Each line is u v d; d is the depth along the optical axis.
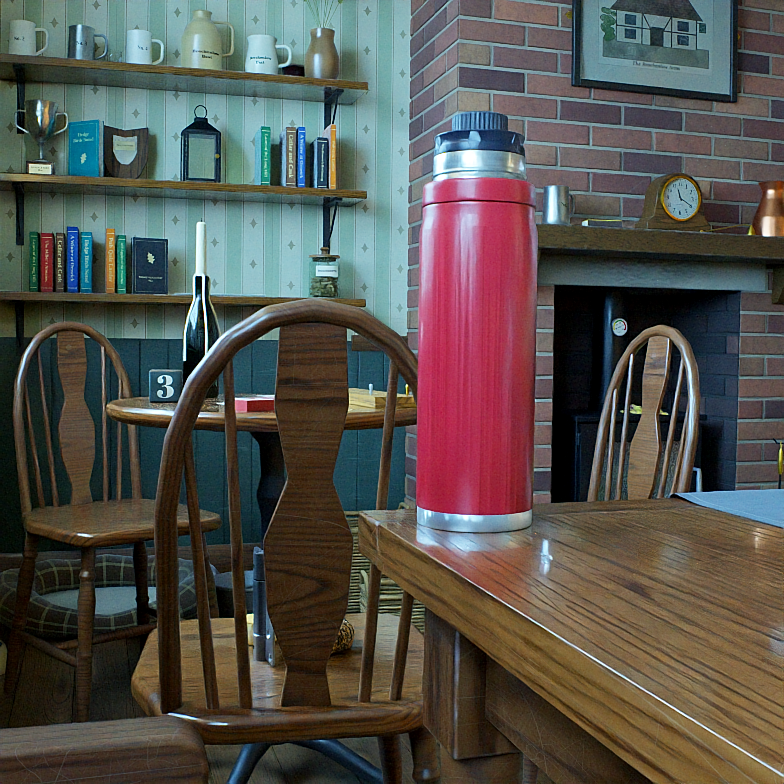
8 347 3.211
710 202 3.365
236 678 1.207
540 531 0.619
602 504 0.726
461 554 0.549
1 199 3.183
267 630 1.264
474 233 0.603
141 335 3.330
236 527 1.068
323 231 3.483
